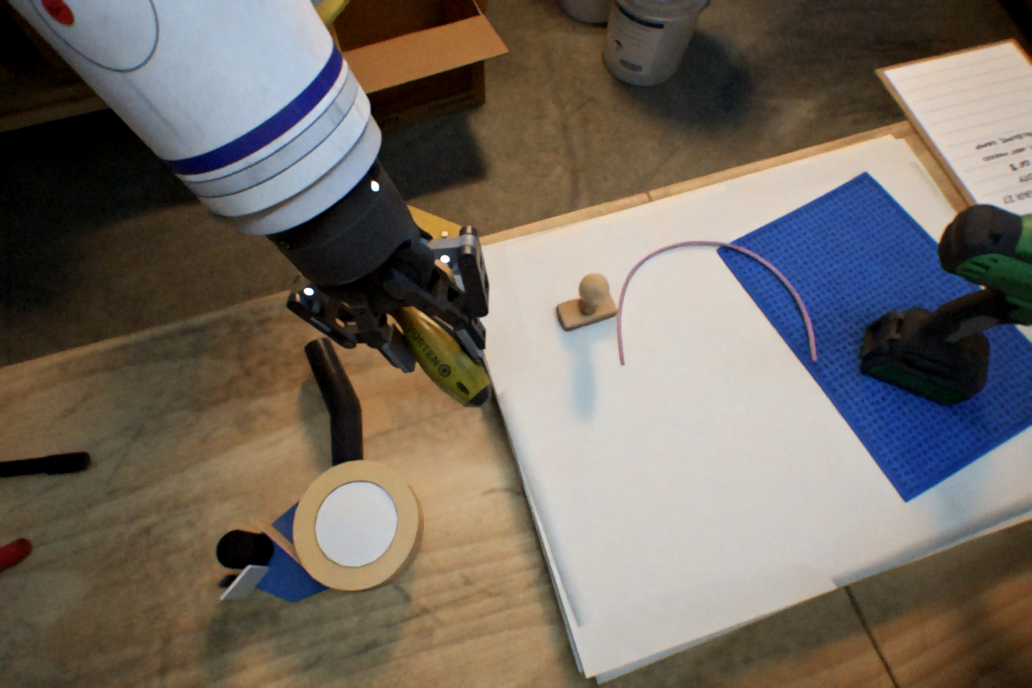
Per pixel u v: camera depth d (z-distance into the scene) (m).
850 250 0.690
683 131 1.893
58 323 1.610
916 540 0.567
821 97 1.955
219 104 0.238
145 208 1.758
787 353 0.642
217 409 0.641
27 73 1.432
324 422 0.637
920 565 0.587
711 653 0.555
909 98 0.818
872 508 0.579
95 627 0.558
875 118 1.922
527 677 0.546
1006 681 0.549
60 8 0.207
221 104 0.238
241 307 0.689
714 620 0.539
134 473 0.614
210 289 1.656
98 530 0.592
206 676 0.543
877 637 0.562
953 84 0.829
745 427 0.609
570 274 0.676
